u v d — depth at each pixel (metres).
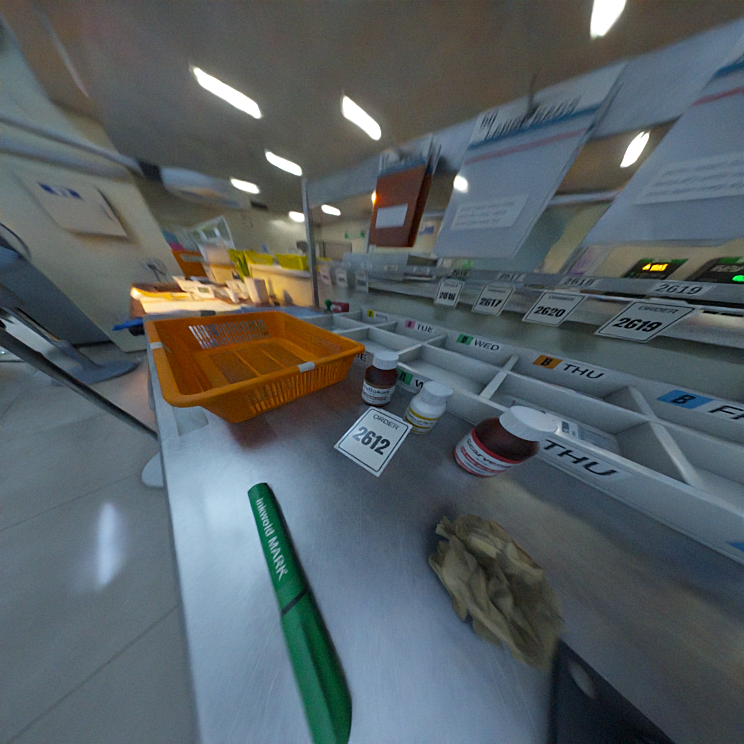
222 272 1.467
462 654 0.095
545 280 0.333
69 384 0.456
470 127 0.302
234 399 0.182
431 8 1.229
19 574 0.505
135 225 1.268
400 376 0.301
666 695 0.090
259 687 0.084
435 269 0.451
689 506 0.143
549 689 0.089
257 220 6.447
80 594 0.484
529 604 0.090
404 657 0.093
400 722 0.080
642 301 0.262
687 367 0.310
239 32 1.457
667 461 0.171
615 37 1.285
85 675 0.394
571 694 0.086
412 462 0.190
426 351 0.391
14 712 0.358
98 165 1.069
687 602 0.118
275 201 5.431
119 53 1.697
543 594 0.097
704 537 0.145
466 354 0.459
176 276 1.401
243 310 0.626
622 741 0.076
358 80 1.740
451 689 0.087
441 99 1.849
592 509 0.164
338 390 0.291
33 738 0.340
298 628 0.090
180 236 4.359
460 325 0.534
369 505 0.152
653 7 1.136
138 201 1.223
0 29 0.779
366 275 0.579
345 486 0.164
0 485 0.681
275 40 1.488
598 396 0.329
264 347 0.406
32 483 0.695
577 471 0.186
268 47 1.541
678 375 0.320
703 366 0.300
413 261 0.714
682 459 0.169
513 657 0.087
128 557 0.549
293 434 0.209
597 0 1.081
